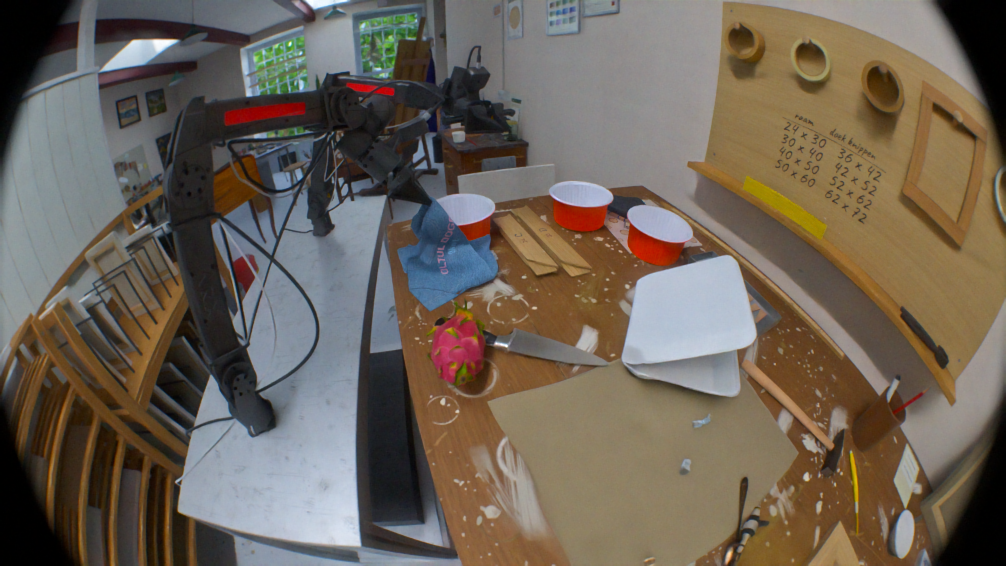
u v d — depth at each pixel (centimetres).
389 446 92.0
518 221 77.7
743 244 67.1
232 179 171.1
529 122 172.0
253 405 31.4
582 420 37.5
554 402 39.9
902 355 22.2
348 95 35.9
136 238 66.5
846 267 32.8
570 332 49.9
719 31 48.1
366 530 27.8
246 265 166.1
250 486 26.9
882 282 27.4
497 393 41.4
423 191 52.3
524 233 70.2
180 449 52.7
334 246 74.8
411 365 45.0
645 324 40.1
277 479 29.1
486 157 178.6
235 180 174.1
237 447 31.1
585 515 27.3
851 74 20.9
